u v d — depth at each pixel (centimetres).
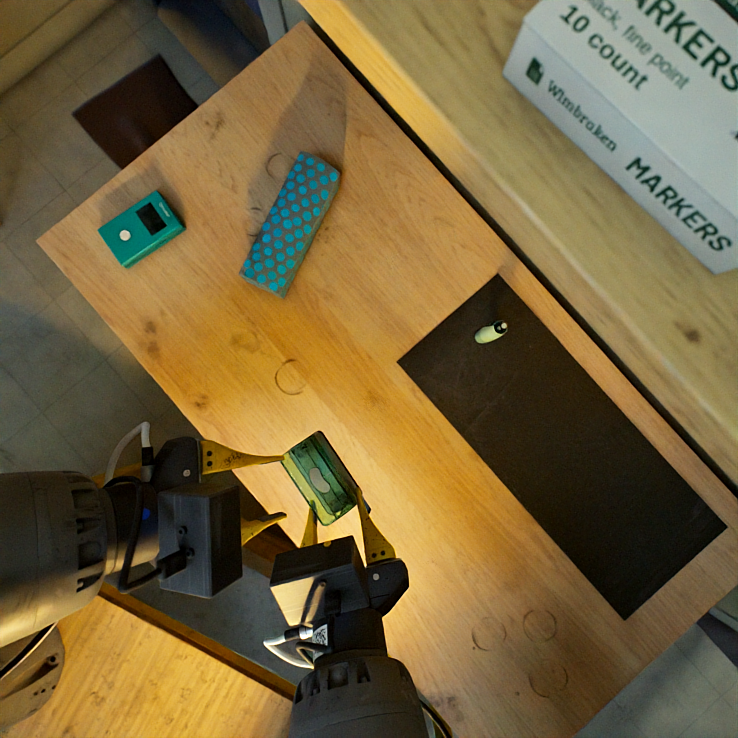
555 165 20.1
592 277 19.8
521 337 67.7
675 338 19.7
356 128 69.6
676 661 148.8
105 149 157.1
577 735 147.5
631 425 67.1
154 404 153.0
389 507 66.5
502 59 20.3
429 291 68.3
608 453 66.8
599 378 67.6
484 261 68.5
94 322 154.5
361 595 30.6
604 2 17.3
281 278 63.5
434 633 65.6
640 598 65.7
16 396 153.1
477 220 68.9
